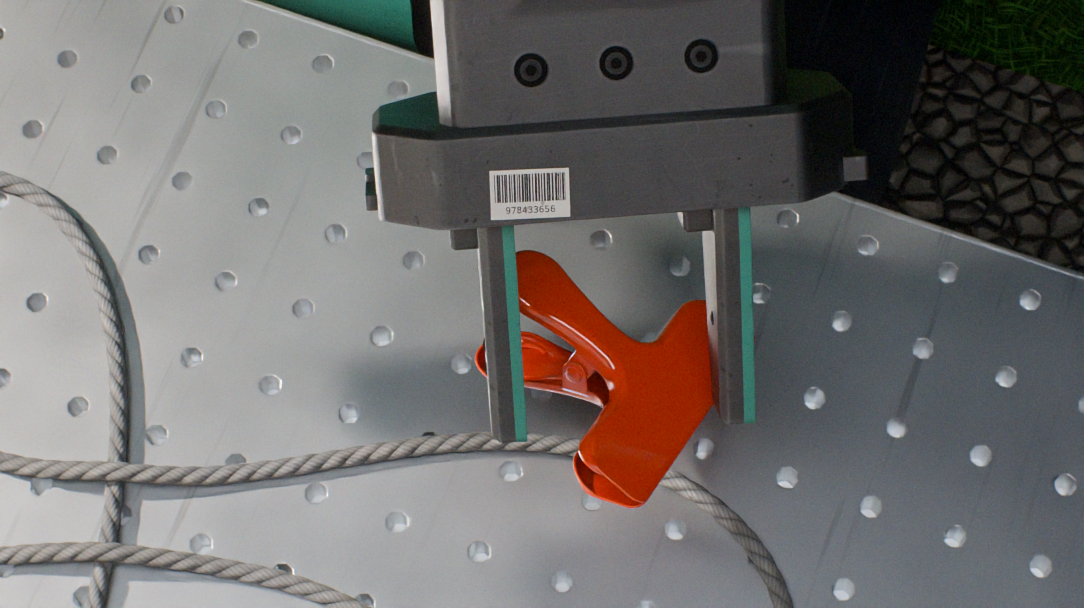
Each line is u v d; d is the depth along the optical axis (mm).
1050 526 686
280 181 730
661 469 618
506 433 617
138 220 726
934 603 678
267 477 692
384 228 724
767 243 720
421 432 700
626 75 579
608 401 627
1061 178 1507
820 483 692
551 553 685
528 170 581
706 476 693
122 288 718
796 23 1360
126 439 697
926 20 1359
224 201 728
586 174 582
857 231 721
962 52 1543
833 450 695
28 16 753
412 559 685
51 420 703
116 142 736
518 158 580
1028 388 701
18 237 725
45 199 723
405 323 712
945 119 1524
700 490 686
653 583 682
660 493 691
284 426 701
